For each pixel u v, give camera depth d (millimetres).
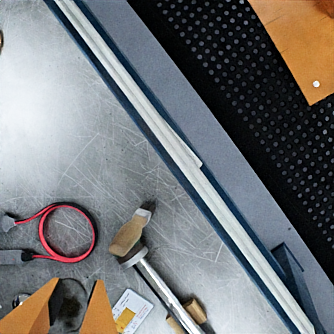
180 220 566
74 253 594
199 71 1403
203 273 573
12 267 612
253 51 1375
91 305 250
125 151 560
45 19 546
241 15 1361
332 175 1399
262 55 1364
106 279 594
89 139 564
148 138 556
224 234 584
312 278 1471
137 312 592
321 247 1443
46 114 567
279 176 1422
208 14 1365
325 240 1434
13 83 566
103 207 577
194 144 1451
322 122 1373
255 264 687
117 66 745
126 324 597
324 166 1404
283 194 1433
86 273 596
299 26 1320
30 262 606
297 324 692
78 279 600
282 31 1331
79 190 578
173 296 561
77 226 586
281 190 1431
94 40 742
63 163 575
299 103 1374
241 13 1360
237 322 579
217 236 562
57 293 273
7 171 588
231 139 1431
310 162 1399
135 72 1174
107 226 581
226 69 1388
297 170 1409
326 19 1304
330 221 1421
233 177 1451
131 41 1422
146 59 1426
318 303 1483
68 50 549
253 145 1418
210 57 1388
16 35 555
